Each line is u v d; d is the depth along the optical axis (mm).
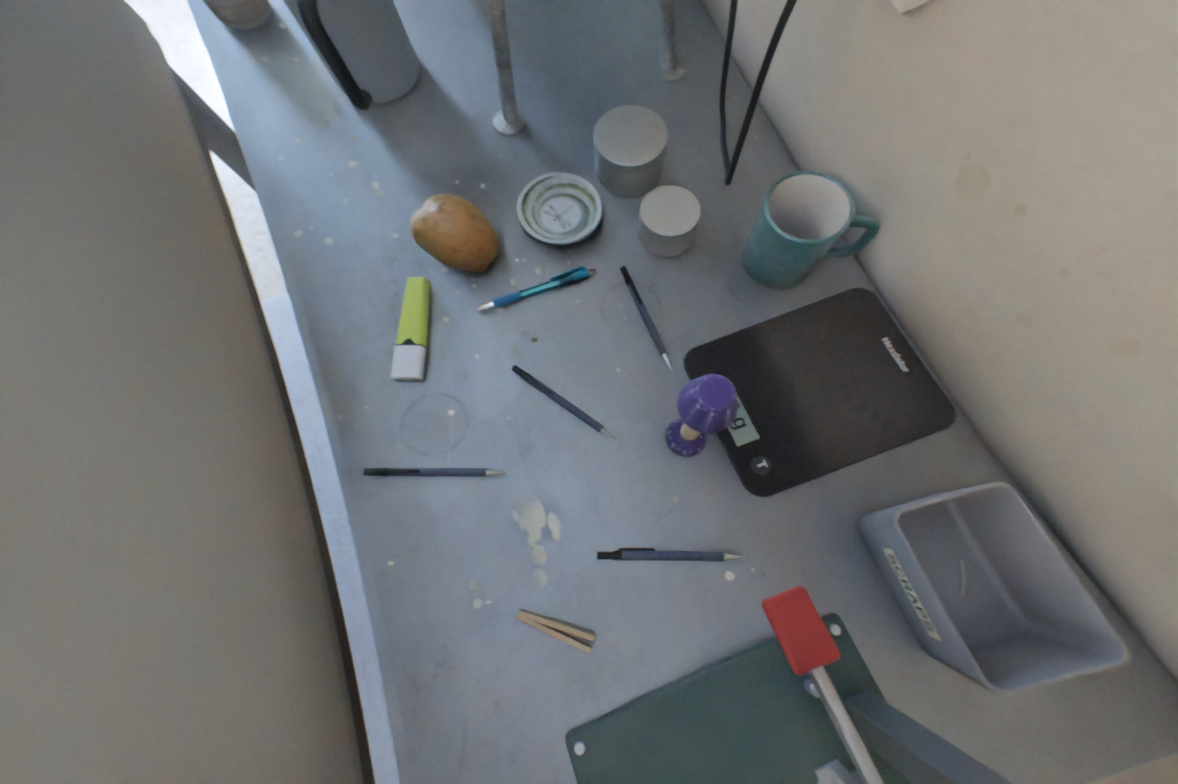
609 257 578
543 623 451
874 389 508
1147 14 314
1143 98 325
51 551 326
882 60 465
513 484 499
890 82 465
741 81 652
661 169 592
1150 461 393
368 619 1039
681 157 619
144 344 458
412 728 439
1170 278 342
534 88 652
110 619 340
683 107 641
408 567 476
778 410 502
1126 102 331
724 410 350
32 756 288
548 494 495
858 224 494
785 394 507
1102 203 356
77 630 323
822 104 547
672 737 425
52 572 322
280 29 675
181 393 471
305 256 579
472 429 516
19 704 290
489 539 483
